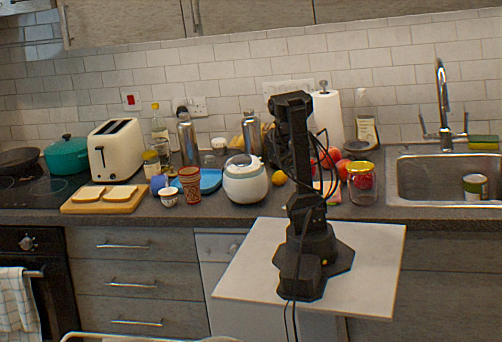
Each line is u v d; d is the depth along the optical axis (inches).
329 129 91.91
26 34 113.07
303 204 64.32
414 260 73.65
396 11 78.77
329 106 91.42
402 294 74.84
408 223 71.58
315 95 92.70
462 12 87.80
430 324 74.31
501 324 71.50
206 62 102.16
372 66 93.26
